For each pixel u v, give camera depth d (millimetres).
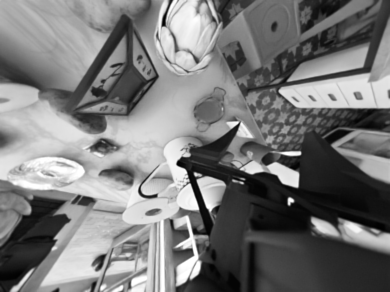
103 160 262
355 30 880
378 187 58
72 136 216
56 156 227
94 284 2284
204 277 58
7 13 130
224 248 60
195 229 1906
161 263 1155
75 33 152
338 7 881
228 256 57
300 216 58
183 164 116
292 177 1135
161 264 1148
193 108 260
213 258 63
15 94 141
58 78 169
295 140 1756
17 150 202
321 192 83
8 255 206
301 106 1270
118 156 268
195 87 236
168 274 1080
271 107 1233
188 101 247
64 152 227
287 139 1672
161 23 126
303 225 54
